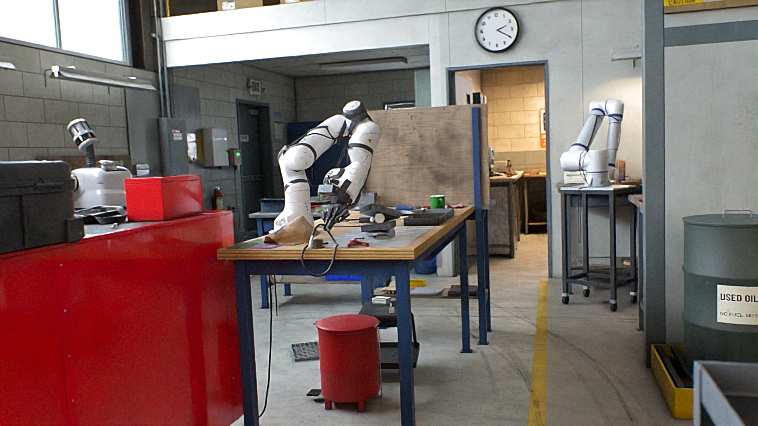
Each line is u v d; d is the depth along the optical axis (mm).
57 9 5688
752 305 2819
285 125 10205
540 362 3680
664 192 3408
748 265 2810
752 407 864
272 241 2511
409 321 2295
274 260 2408
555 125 5956
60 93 5516
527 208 9250
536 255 7440
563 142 5952
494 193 7366
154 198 2326
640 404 3021
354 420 2980
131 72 6461
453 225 3102
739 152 3296
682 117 3350
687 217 3121
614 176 5075
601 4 5755
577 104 5889
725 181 3326
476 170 3926
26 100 5155
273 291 6030
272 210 5323
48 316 1662
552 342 4053
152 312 2094
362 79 10291
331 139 2833
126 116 6363
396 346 3761
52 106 5424
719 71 3284
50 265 1672
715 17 3266
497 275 6335
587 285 5234
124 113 6342
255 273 2433
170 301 2194
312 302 5491
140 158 6546
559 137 5957
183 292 2272
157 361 2115
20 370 1572
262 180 9696
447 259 6341
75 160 5619
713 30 3273
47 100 5371
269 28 6573
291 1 6797
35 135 5238
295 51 6545
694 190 3368
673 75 3342
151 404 2079
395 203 4099
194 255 2347
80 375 1770
